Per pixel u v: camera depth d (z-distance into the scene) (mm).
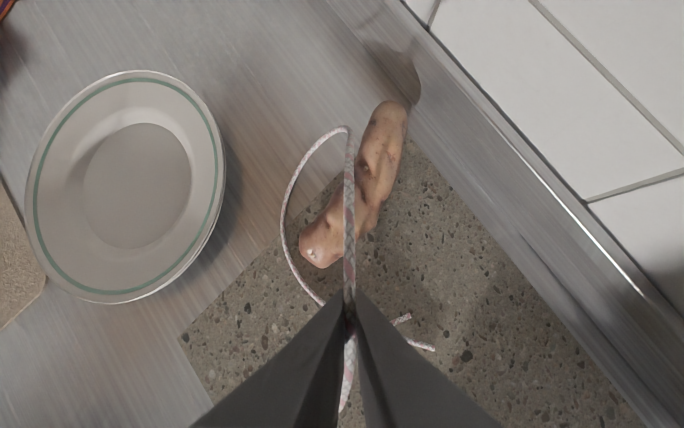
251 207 248
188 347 227
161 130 251
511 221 240
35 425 219
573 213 184
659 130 132
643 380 217
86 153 244
